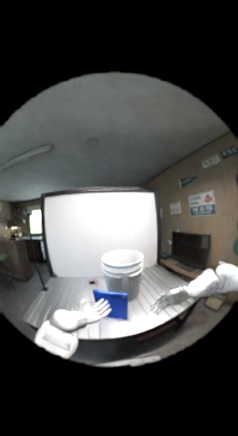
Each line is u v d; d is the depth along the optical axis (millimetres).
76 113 475
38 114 264
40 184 1928
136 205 1069
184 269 1091
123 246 1033
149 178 2386
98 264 980
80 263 945
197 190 1134
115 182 2647
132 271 548
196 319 362
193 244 1052
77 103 343
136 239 1061
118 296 391
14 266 1198
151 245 1095
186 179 1320
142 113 528
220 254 695
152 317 350
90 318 213
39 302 398
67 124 594
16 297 624
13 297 563
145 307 461
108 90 238
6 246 1169
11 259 1189
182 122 483
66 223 931
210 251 899
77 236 949
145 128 761
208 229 978
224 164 481
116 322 353
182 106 242
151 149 1184
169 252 1922
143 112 511
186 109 255
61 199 924
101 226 996
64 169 1584
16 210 2634
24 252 1546
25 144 572
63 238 921
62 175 1806
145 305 481
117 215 1028
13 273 1157
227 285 84
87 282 843
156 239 1109
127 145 1130
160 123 625
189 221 1383
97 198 994
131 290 551
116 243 1020
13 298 540
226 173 504
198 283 193
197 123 369
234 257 417
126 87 195
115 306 395
